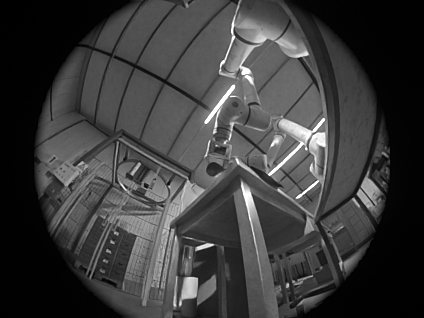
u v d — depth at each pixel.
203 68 3.907
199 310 0.659
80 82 3.201
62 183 0.860
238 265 0.896
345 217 1.861
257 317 0.073
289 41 0.220
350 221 1.648
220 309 0.374
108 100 4.262
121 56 3.104
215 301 0.679
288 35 0.197
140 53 3.168
